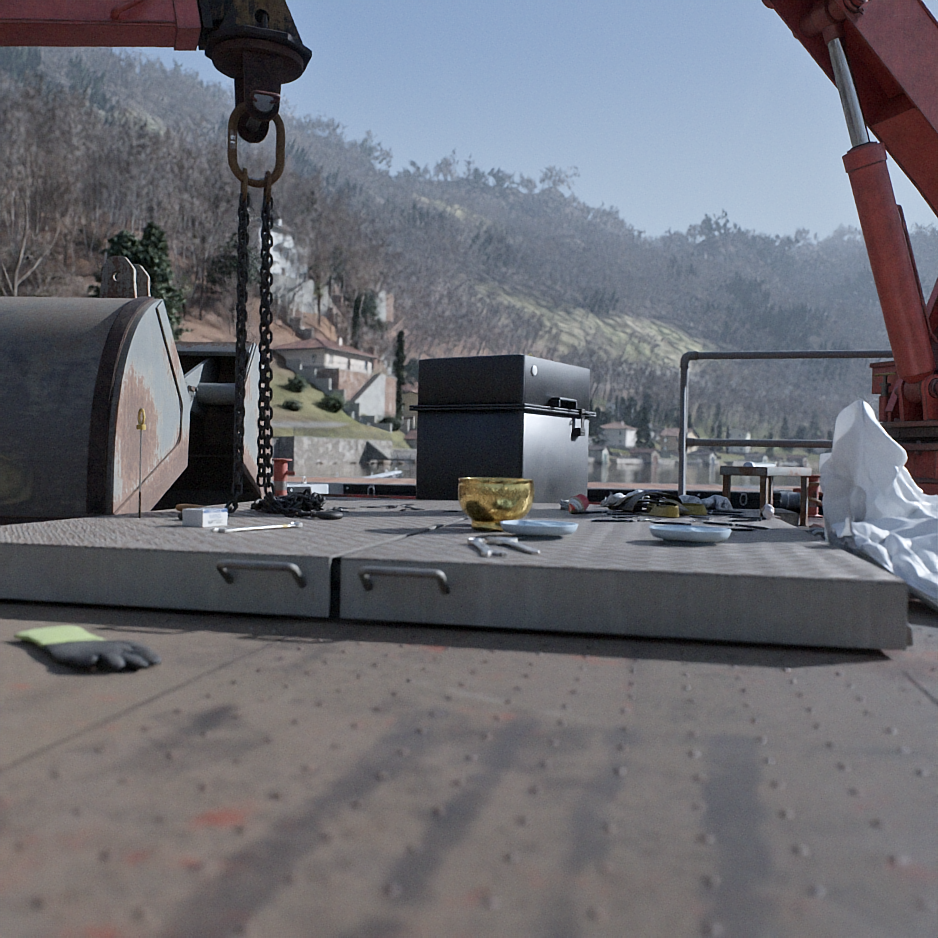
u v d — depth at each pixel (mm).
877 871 738
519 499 2387
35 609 1863
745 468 4461
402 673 1376
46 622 1725
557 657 1508
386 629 1722
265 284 2885
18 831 780
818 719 1172
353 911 656
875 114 3948
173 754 984
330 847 762
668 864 742
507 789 902
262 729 1083
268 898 673
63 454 2923
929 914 668
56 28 2645
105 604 1922
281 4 2855
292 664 1420
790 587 1584
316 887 691
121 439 2966
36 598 1887
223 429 4916
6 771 925
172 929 626
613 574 1646
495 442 4291
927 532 2187
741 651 1586
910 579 1999
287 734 1065
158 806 842
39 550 1885
